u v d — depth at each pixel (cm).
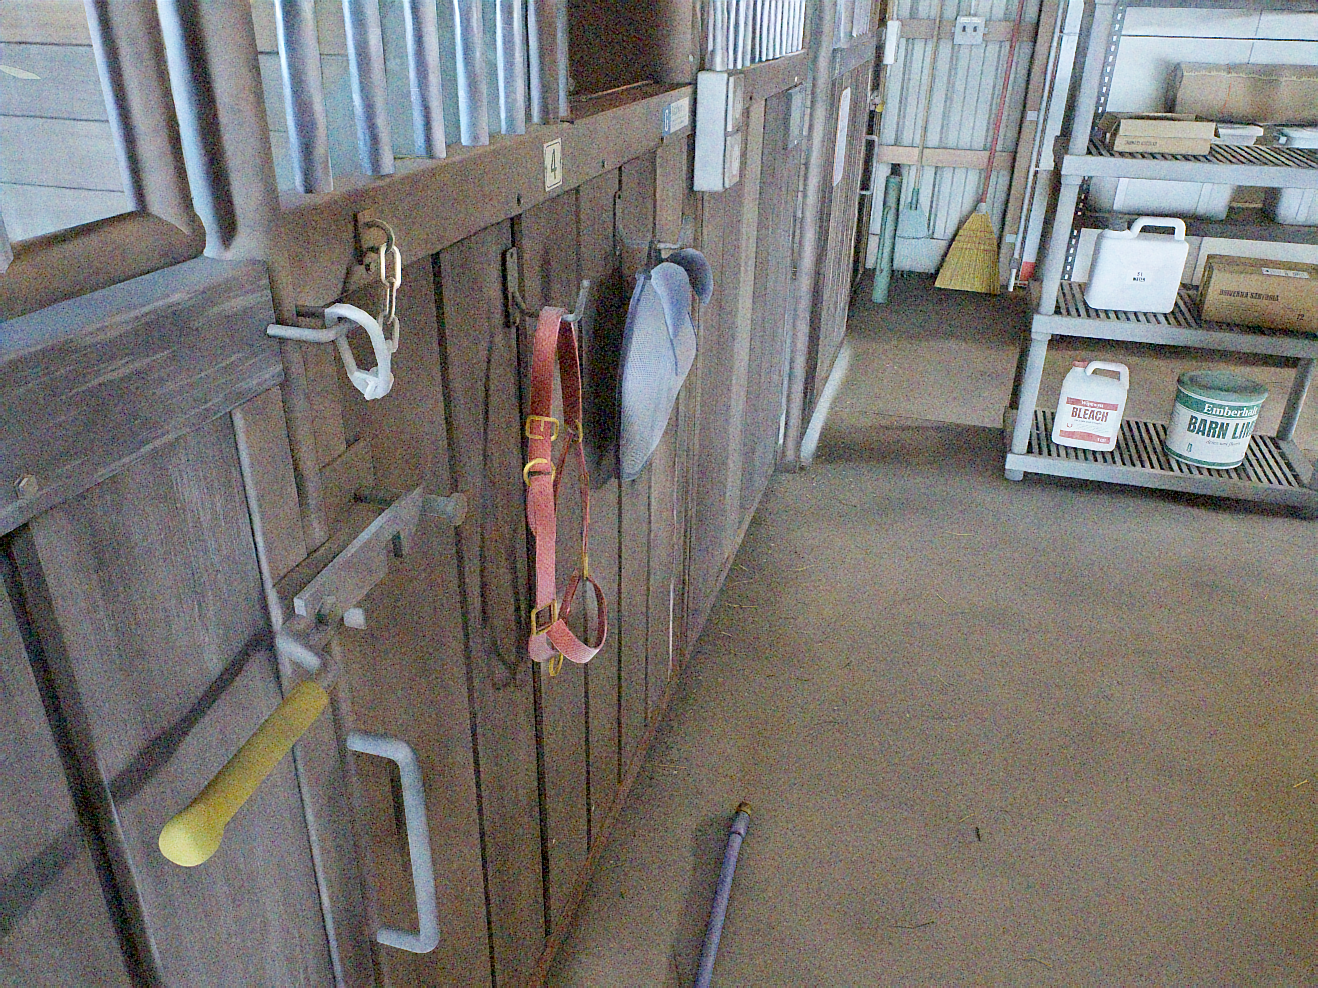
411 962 107.2
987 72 509.4
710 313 203.3
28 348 44.0
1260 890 174.5
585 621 152.4
